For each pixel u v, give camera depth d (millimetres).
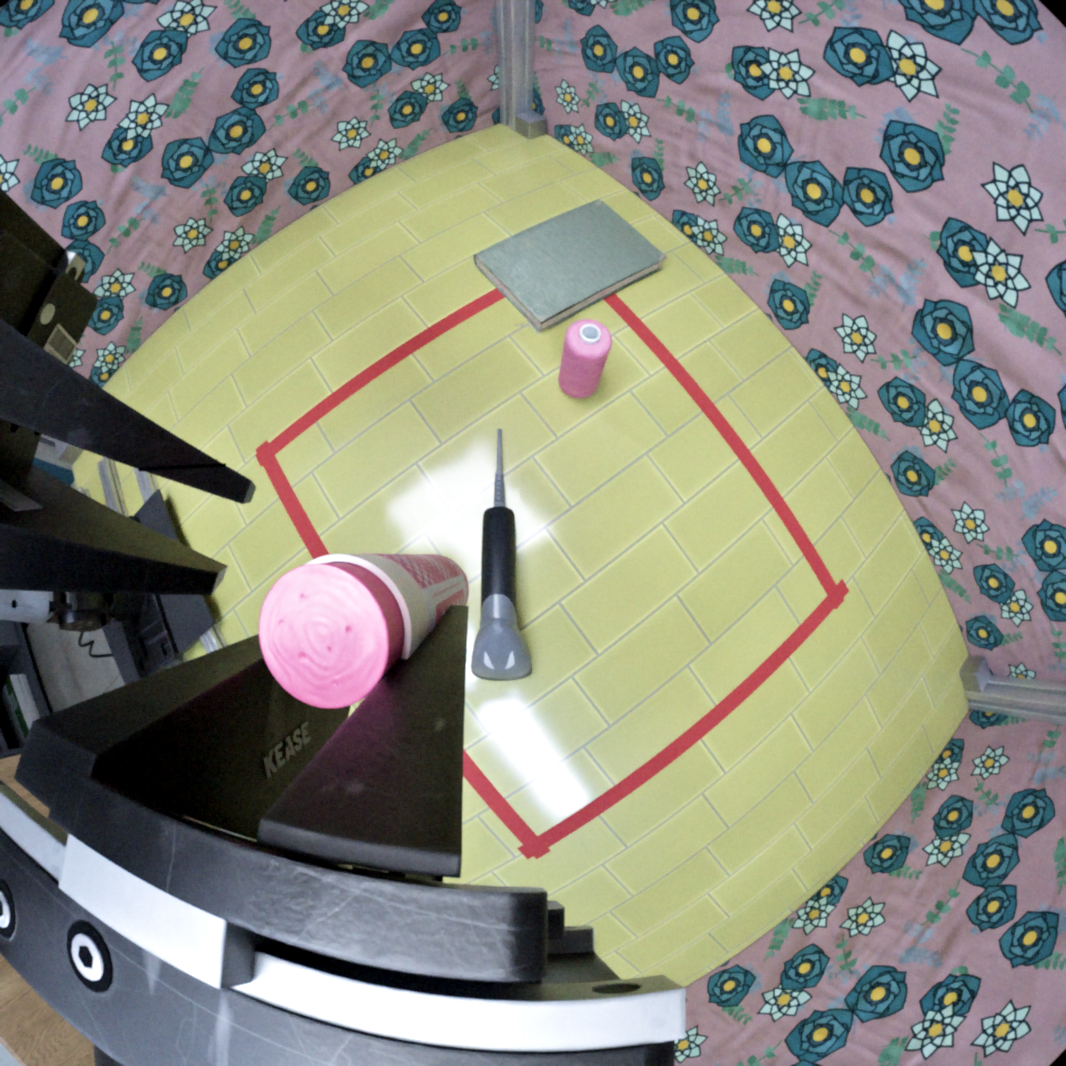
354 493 435
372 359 456
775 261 396
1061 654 237
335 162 441
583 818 390
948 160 141
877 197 230
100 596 293
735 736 402
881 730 399
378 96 373
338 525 430
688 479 439
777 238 369
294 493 434
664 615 420
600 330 359
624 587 423
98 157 193
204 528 429
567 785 396
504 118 506
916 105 125
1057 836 131
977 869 201
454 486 436
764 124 264
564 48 340
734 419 449
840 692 407
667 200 461
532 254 450
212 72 205
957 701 401
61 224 219
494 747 401
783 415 451
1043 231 103
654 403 450
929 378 307
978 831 239
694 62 253
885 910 261
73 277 62
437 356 456
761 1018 236
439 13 278
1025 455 231
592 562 427
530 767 399
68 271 59
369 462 439
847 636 416
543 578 424
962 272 203
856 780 390
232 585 420
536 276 446
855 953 239
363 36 269
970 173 131
